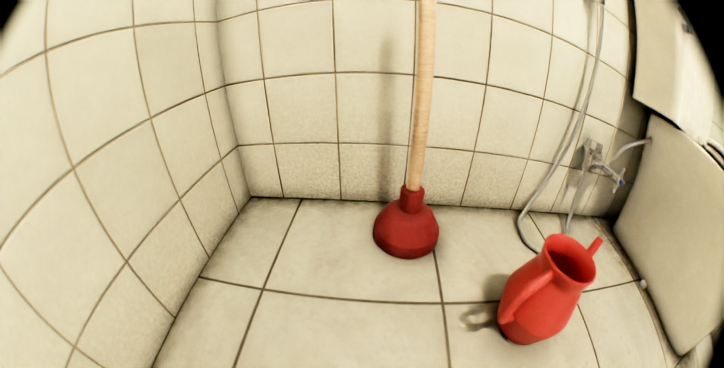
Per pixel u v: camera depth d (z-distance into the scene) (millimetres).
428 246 429
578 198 489
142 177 266
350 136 495
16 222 66
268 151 536
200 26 308
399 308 361
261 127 500
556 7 230
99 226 193
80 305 149
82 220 165
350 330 334
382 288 393
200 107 377
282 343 316
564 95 346
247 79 432
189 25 280
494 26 306
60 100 104
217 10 331
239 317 347
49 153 107
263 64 411
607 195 457
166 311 311
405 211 431
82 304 152
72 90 117
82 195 164
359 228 515
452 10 306
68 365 101
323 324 343
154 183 292
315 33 368
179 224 357
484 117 425
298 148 525
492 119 424
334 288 396
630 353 176
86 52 115
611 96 295
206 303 363
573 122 375
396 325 337
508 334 289
